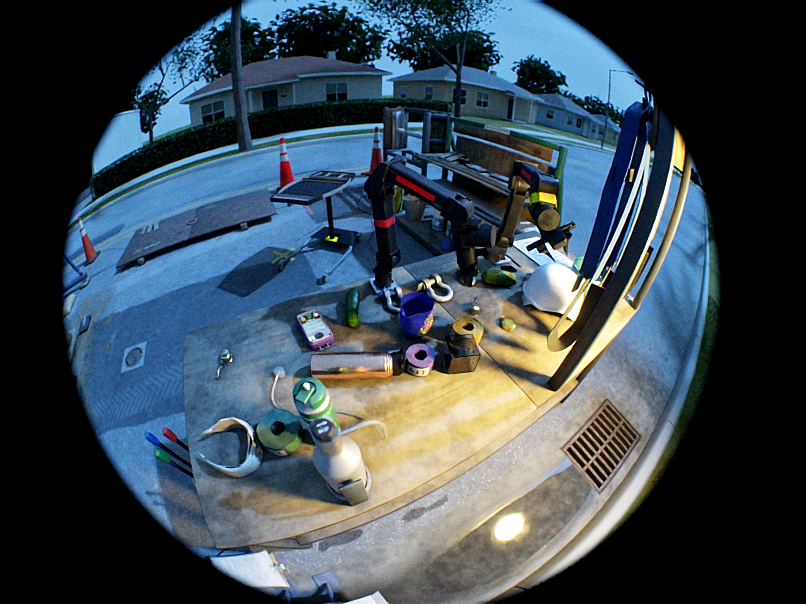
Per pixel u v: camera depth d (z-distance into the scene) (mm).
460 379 732
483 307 957
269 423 568
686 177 537
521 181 875
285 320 891
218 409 623
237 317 892
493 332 866
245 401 653
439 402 678
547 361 769
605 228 492
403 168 732
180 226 3232
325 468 346
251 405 646
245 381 701
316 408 456
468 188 2818
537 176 660
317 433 296
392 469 543
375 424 630
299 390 470
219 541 348
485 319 911
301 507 460
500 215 2142
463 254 771
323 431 299
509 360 778
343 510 465
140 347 1738
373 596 591
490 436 600
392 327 880
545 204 655
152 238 3013
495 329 876
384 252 912
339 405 667
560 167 1738
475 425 625
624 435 1287
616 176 425
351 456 361
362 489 396
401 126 3894
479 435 604
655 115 246
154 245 2848
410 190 737
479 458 1086
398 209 3573
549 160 1803
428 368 717
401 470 542
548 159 1808
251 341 814
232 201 3817
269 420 574
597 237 523
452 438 601
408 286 1040
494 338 846
